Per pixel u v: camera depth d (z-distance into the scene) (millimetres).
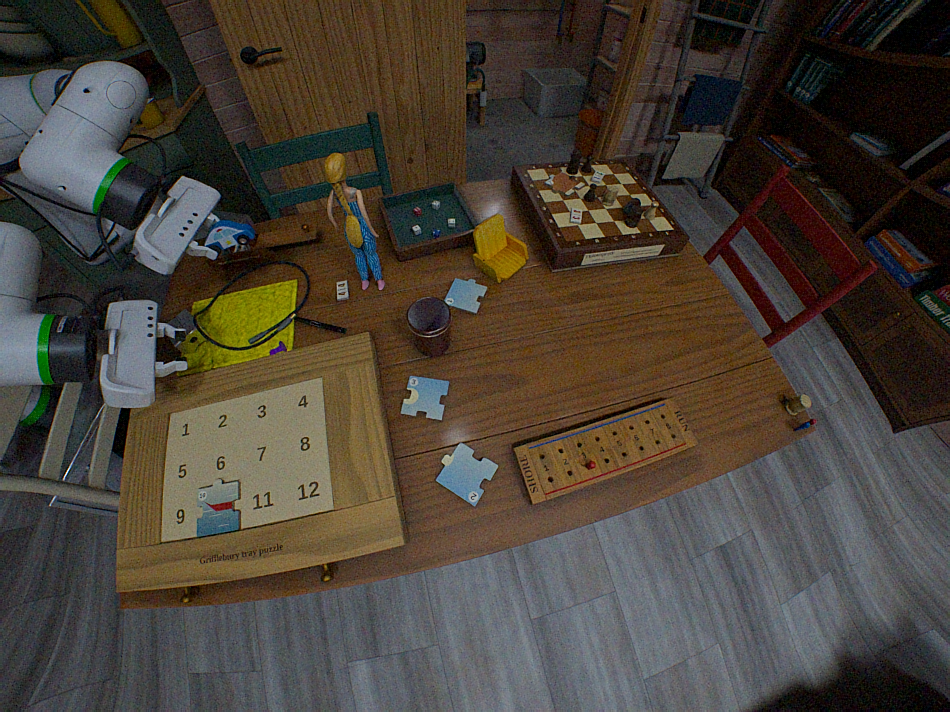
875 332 1262
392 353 621
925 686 788
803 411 551
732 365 603
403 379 595
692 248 762
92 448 728
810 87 1238
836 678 796
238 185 1490
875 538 999
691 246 765
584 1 2095
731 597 968
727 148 2112
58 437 541
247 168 788
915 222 1133
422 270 722
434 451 532
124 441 1007
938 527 1002
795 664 826
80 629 870
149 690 802
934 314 1005
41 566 961
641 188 779
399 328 648
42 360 321
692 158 1784
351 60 1149
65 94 314
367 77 1231
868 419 1260
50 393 696
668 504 1141
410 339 636
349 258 744
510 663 914
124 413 1060
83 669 816
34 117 454
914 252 1066
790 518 1082
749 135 1702
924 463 1134
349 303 680
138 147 967
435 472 516
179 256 457
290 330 644
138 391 396
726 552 1045
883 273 1167
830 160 1449
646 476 507
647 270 723
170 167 1084
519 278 709
